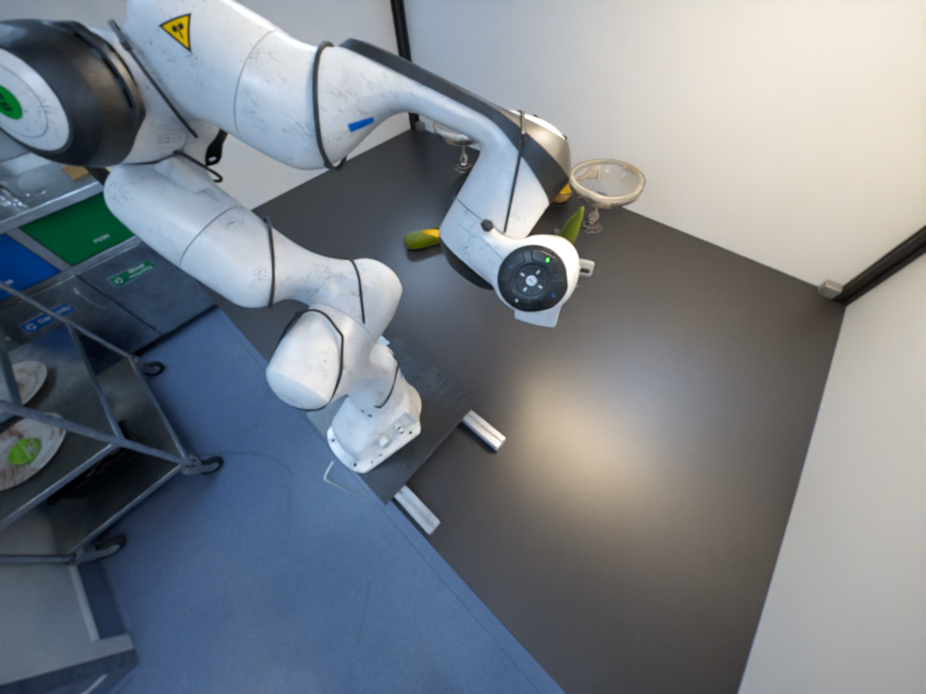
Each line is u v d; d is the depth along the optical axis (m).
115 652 1.125
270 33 0.274
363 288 0.464
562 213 1.222
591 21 0.934
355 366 0.451
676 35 0.835
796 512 0.630
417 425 0.726
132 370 1.652
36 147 0.259
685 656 0.531
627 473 0.697
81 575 1.228
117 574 1.318
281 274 0.401
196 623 1.223
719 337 0.885
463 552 0.626
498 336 0.912
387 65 0.286
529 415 0.778
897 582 0.409
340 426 0.663
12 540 1.127
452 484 0.696
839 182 0.808
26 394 1.224
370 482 0.671
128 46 0.250
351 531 1.384
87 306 1.612
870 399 0.639
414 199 1.307
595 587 0.588
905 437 0.523
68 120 0.248
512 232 0.354
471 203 0.345
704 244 1.099
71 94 0.241
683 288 0.990
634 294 0.983
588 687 0.515
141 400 1.553
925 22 0.595
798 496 0.651
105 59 0.250
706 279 1.008
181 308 1.951
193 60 0.262
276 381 0.398
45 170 1.479
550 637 0.551
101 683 1.061
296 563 1.324
